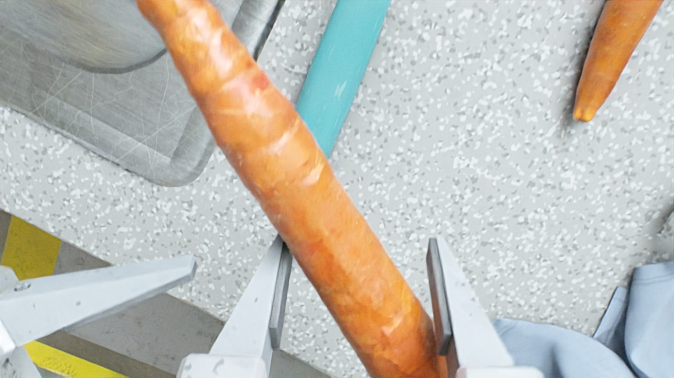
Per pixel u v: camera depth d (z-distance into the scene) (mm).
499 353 109
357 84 237
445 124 256
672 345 275
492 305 284
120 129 265
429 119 256
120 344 955
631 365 288
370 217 274
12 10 274
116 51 297
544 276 277
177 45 101
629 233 267
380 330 127
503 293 282
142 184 276
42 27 275
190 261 124
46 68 258
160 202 279
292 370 948
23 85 261
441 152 260
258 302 120
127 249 289
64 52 261
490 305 285
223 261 287
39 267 1033
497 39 242
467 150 259
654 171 256
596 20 237
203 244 285
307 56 250
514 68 246
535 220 268
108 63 272
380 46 247
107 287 117
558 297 280
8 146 275
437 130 257
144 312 931
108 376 488
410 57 247
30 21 274
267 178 111
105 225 285
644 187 259
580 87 237
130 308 930
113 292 117
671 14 234
